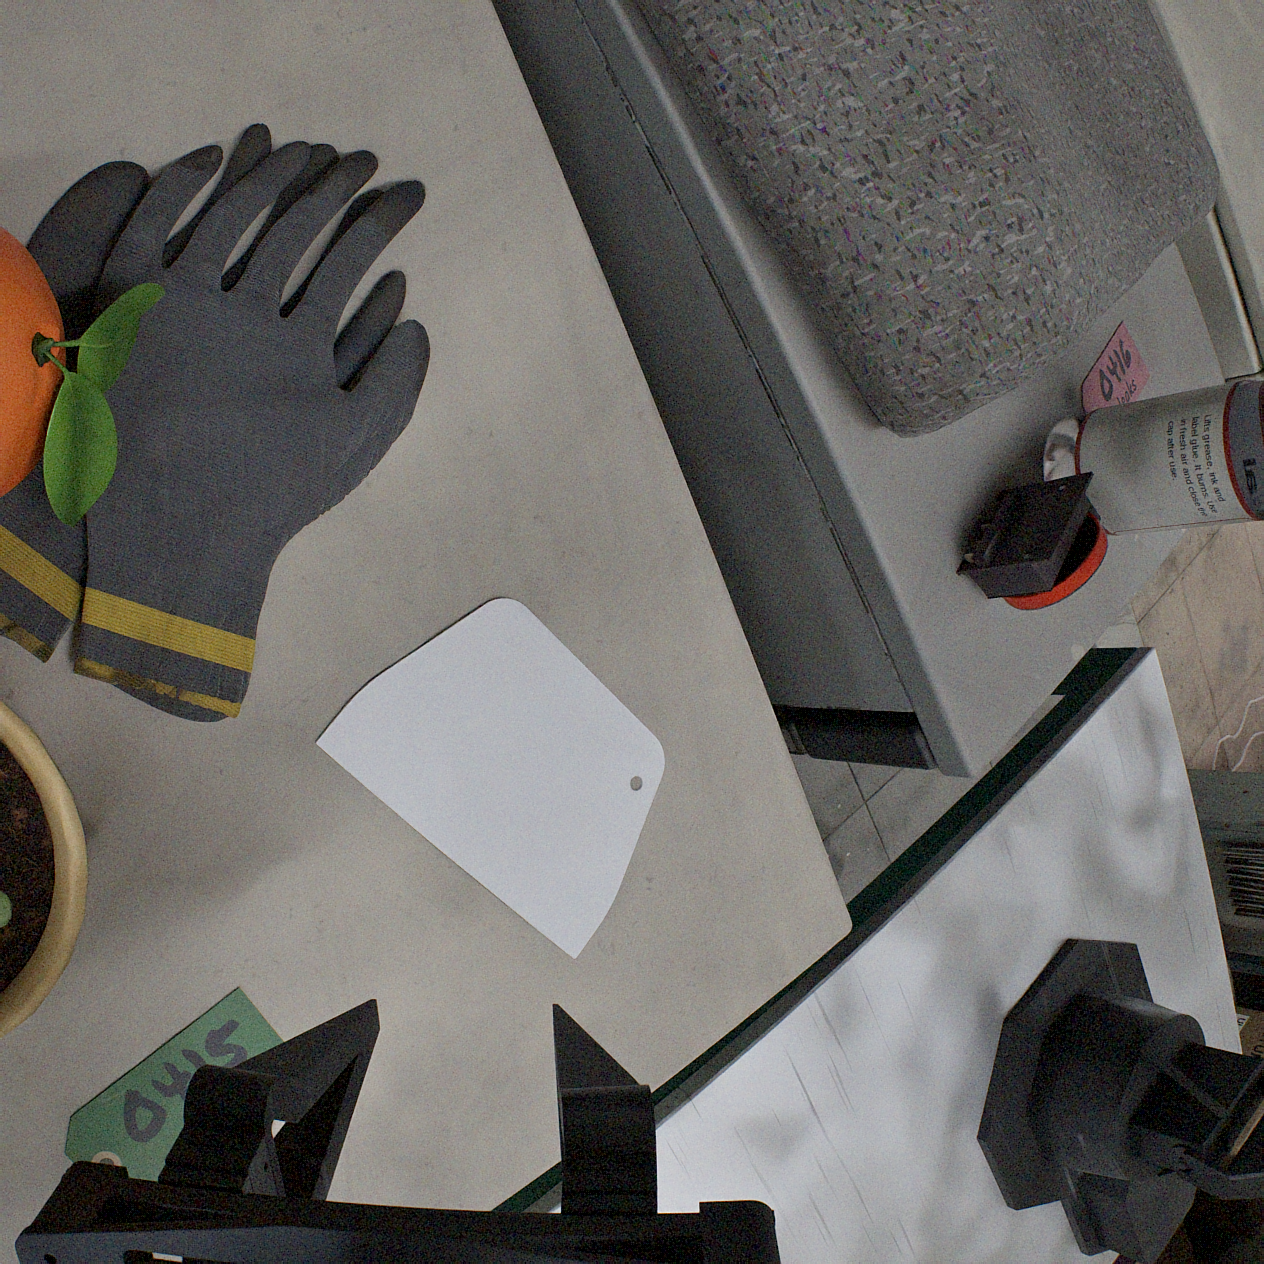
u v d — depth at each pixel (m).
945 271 0.472
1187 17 0.770
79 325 0.346
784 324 0.525
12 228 0.337
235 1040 0.369
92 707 0.350
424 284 0.425
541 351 0.454
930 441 0.580
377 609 0.411
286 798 0.388
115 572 0.345
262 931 0.379
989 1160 0.648
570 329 0.462
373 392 0.392
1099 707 0.725
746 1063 0.542
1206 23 0.790
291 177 0.378
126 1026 0.348
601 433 0.468
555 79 0.542
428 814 0.416
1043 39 0.528
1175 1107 0.603
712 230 0.518
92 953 0.344
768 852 0.510
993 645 0.602
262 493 0.374
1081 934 0.708
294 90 0.396
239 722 0.379
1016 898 0.667
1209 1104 0.582
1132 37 0.581
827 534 0.580
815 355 0.535
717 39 0.450
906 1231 0.609
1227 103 0.795
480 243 0.440
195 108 0.374
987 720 0.597
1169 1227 0.699
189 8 0.371
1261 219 0.809
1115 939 0.734
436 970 0.416
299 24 0.396
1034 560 0.537
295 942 0.386
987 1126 0.641
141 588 0.351
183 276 0.356
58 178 0.345
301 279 0.397
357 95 0.410
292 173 0.378
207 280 0.361
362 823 0.403
